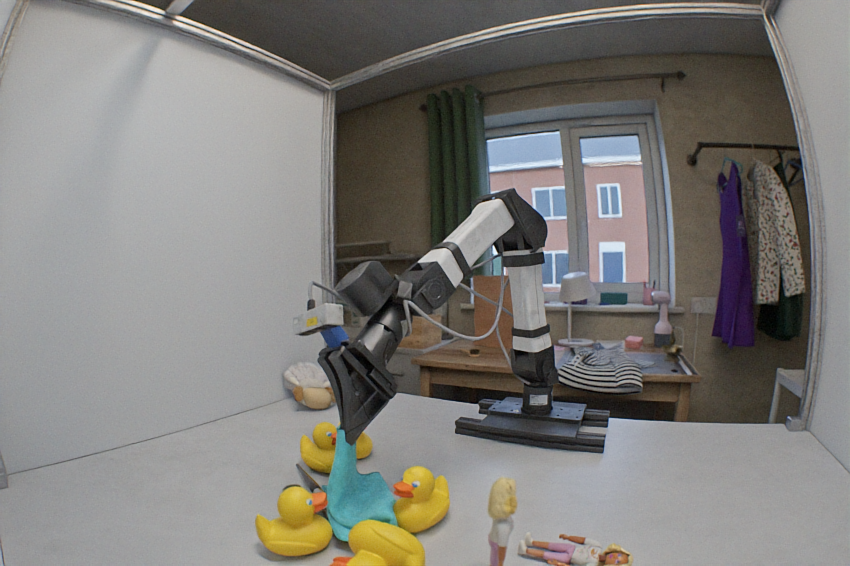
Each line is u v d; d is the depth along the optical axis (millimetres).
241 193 886
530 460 627
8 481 370
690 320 1661
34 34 368
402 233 2518
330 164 1127
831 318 433
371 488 543
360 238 2693
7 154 393
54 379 503
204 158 785
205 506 467
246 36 1563
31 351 465
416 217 2457
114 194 606
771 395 1400
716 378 1586
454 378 1631
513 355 747
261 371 955
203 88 752
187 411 763
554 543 372
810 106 406
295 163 1035
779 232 1014
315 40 1702
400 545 347
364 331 533
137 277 665
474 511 484
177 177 730
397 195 2518
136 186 647
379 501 481
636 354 1514
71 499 394
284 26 1535
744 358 1496
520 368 735
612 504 450
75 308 548
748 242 1337
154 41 613
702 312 1617
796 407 1305
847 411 340
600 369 1279
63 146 493
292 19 1485
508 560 370
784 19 378
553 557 349
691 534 336
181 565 329
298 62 1913
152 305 697
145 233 676
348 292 520
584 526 413
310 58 1884
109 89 552
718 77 1408
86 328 568
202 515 442
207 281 817
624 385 1187
